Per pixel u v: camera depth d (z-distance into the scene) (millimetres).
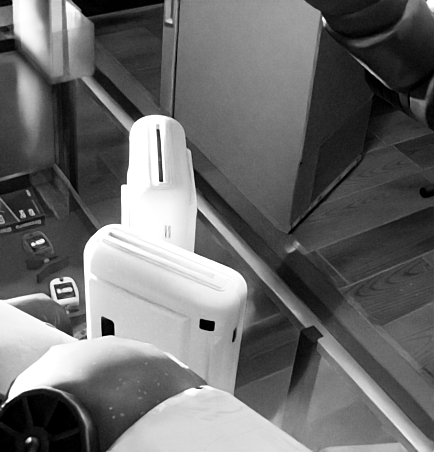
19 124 1213
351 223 2369
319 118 2141
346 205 2436
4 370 119
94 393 110
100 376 112
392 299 2128
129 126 975
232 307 535
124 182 2441
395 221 2393
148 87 2897
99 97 1024
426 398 649
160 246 566
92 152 2552
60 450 105
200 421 108
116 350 118
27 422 107
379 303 2112
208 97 2197
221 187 855
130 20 3329
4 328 126
